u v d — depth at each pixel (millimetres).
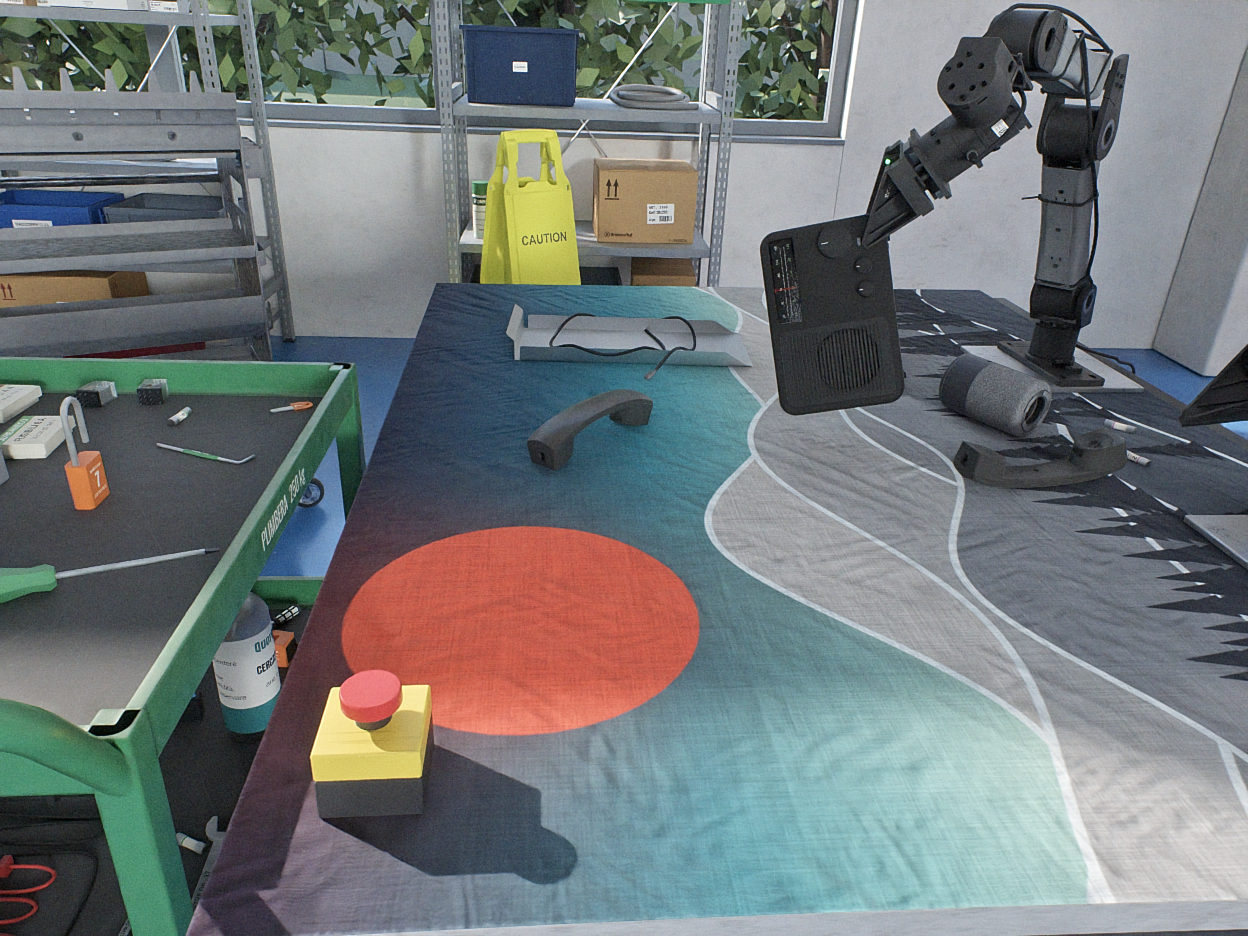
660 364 1390
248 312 2306
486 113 3122
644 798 630
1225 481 1120
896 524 993
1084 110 1198
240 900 549
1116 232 3985
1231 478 1129
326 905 548
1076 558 942
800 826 613
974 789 649
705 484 1064
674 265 3620
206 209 3569
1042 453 1177
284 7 5509
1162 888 581
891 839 606
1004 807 635
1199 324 3910
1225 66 3715
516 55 3123
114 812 598
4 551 826
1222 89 3753
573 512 992
